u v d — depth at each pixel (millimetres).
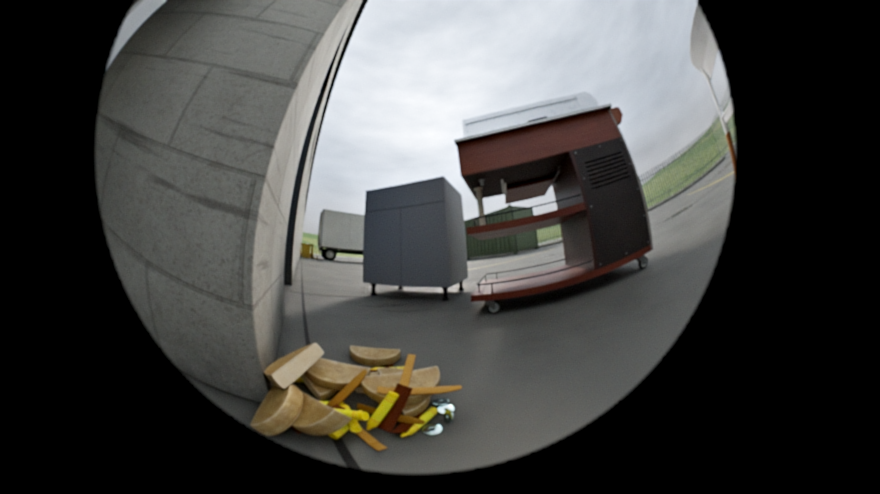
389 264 1338
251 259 201
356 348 365
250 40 330
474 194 1337
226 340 109
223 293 150
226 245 187
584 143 809
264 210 274
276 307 372
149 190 119
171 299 78
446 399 172
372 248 1452
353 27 4733
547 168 1010
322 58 638
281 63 355
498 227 847
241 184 236
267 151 279
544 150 897
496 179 1109
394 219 1482
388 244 1412
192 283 122
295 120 466
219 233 187
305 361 178
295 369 148
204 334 89
